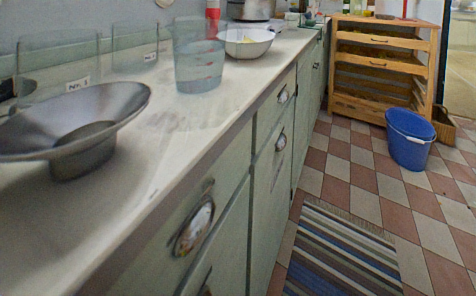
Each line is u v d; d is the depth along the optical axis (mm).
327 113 1599
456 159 1224
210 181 297
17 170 207
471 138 1419
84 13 526
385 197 971
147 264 205
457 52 3780
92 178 203
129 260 163
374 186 1025
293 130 790
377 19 1469
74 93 255
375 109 1458
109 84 280
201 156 240
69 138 228
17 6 419
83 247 149
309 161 1159
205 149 249
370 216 884
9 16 410
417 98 1530
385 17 1450
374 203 940
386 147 1296
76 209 174
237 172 373
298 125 871
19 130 198
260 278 524
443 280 693
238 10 817
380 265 720
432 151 1280
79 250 148
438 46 1620
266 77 462
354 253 750
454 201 967
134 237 166
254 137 447
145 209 178
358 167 1134
